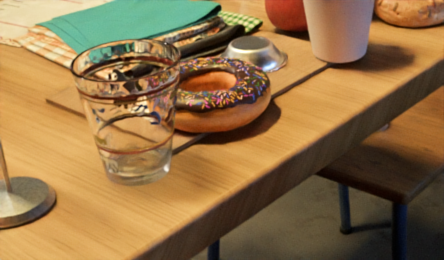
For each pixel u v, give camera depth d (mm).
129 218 586
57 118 736
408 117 1312
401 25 867
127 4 931
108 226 579
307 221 1886
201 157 656
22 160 672
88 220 588
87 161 663
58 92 774
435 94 1377
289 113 713
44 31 901
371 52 817
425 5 854
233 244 1828
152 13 895
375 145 1240
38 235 575
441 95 1372
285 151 655
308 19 781
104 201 608
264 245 1816
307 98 736
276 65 788
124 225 579
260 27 899
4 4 1027
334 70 785
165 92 589
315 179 2044
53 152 681
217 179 625
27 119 739
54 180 640
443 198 1929
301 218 1898
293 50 824
